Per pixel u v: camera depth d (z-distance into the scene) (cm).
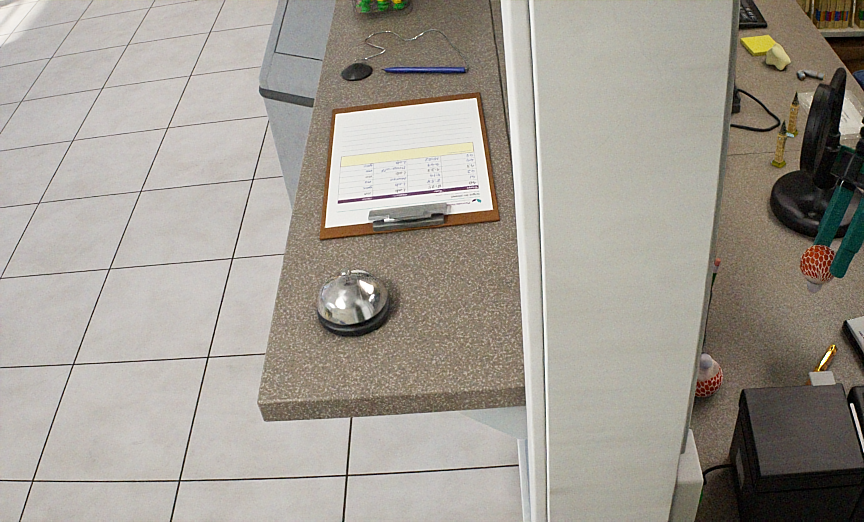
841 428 100.3
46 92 393.1
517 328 97.9
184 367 246.5
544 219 60.4
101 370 249.4
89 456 225.0
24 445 230.1
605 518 84.5
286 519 204.1
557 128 55.6
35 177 336.2
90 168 334.9
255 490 211.5
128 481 217.4
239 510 207.4
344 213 116.9
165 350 252.7
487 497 202.3
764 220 151.4
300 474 213.8
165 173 324.3
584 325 66.9
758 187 158.6
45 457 226.1
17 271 290.8
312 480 212.0
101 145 347.2
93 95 382.5
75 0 480.0
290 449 220.1
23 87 401.8
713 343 131.6
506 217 112.9
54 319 269.1
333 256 111.3
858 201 148.0
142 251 289.9
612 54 52.0
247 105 354.6
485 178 118.9
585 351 68.8
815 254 120.3
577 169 57.6
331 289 99.7
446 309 101.6
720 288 140.3
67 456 225.7
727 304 137.4
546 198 59.2
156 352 252.5
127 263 286.0
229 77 375.6
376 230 113.2
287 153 244.9
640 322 66.6
